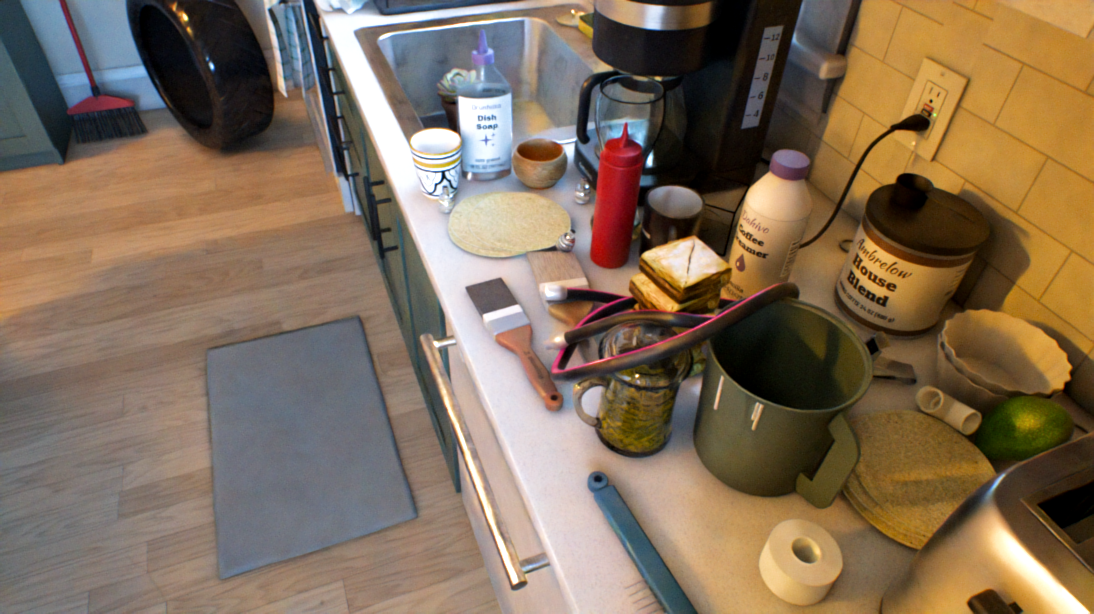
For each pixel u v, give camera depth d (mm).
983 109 831
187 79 3047
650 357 632
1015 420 686
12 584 1534
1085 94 721
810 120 1108
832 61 1004
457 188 1086
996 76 806
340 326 2151
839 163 1072
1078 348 789
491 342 855
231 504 1687
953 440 737
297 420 1880
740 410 631
